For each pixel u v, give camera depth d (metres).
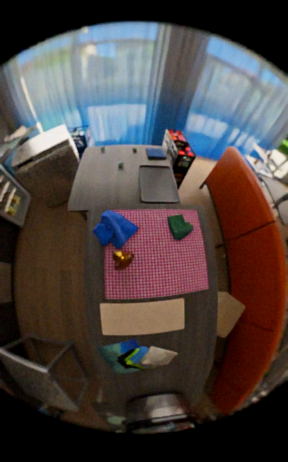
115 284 0.633
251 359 0.419
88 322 0.540
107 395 0.272
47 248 1.501
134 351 0.475
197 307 0.602
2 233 1.123
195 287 0.645
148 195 0.973
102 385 0.330
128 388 0.333
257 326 0.622
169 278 0.660
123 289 0.626
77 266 1.458
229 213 1.325
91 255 0.680
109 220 0.686
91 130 1.652
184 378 0.375
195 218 0.803
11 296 1.113
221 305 0.894
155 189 0.999
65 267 1.438
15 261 1.369
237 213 1.185
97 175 1.046
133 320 0.563
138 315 0.576
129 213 0.785
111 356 0.458
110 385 0.338
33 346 0.823
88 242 0.705
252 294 0.851
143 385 0.353
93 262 0.667
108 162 1.114
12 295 1.140
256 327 0.634
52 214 1.683
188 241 0.743
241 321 0.863
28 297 1.212
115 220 0.721
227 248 1.366
